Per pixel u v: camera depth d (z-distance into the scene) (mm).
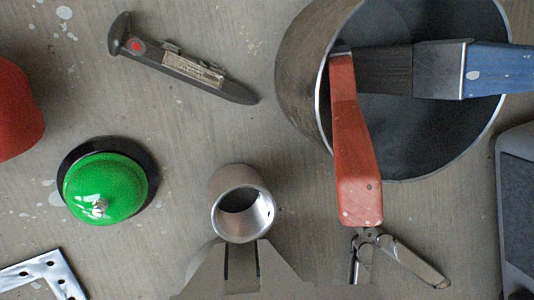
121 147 292
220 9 287
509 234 387
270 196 297
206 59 296
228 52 299
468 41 245
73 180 267
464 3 249
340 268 400
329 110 334
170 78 295
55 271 320
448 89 259
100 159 278
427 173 261
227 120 317
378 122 350
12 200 298
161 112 302
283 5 297
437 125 295
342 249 393
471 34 265
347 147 129
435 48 256
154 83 293
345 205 115
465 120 275
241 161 333
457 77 253
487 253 441
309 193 361
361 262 380
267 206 314
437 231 414
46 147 291
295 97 260
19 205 300
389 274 419
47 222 310
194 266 334
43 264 316
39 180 298
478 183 405
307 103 237
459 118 280
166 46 277
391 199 386
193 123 311
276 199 354
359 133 136
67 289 328
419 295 439
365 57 299
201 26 288
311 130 251
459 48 246
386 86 294
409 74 277
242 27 295
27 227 307
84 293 334
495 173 406
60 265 320
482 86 244
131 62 285
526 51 223
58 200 306
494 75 237
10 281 314
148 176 302
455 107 287
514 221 374
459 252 432
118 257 334
